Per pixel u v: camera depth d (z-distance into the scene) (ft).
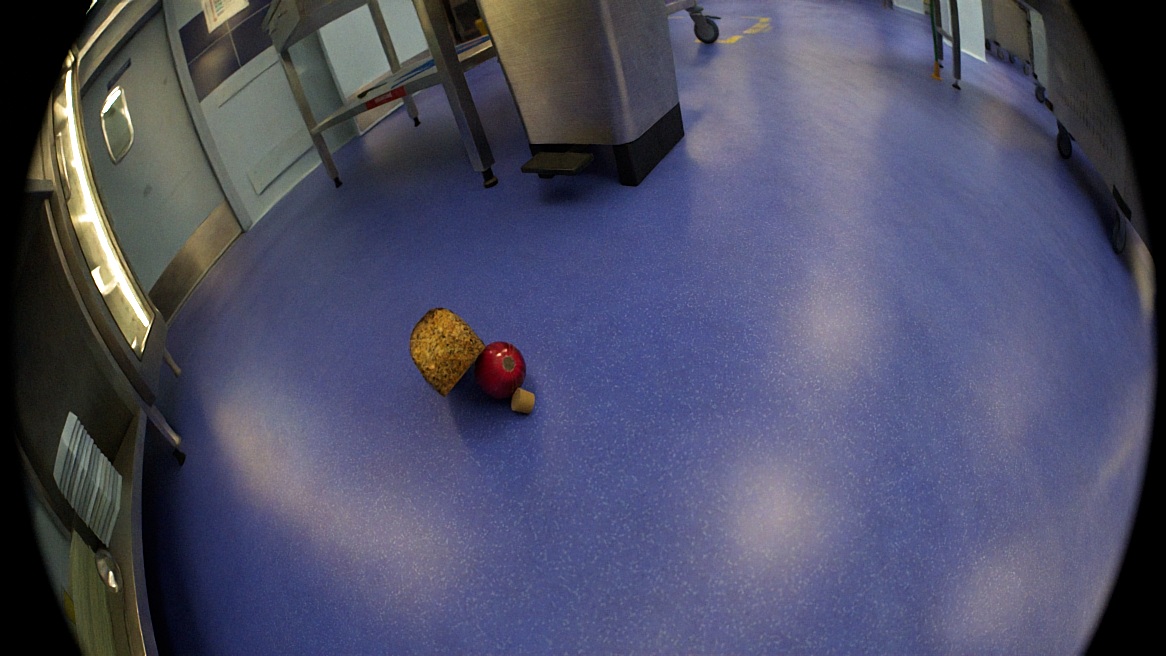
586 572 1.180
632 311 1.857
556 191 2.807
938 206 1.769
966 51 5.150
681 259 2.001
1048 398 0.814
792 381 1.407
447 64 2.468
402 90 2.892
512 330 1.984
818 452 1.204
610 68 2.045
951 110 2.658
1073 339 0.825
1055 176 1.558
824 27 5.777
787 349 1.502
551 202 2.717
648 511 1.263
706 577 1.072
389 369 2.055
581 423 1.550
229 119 5.474
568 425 1.559
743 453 1.295
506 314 2.074
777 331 1.570
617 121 2.276
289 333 2.726
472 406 1.741
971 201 1.713
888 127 2.518
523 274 2.256
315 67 6.831
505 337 1.966
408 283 2.567
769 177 2.312
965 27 4.644
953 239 1.572
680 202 2.335
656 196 2.440
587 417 1.560
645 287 1.936
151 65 3.026
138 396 1.721
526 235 2.518
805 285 1.682
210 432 2.258
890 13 8.898
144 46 2.493
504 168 3.376
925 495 0.947
